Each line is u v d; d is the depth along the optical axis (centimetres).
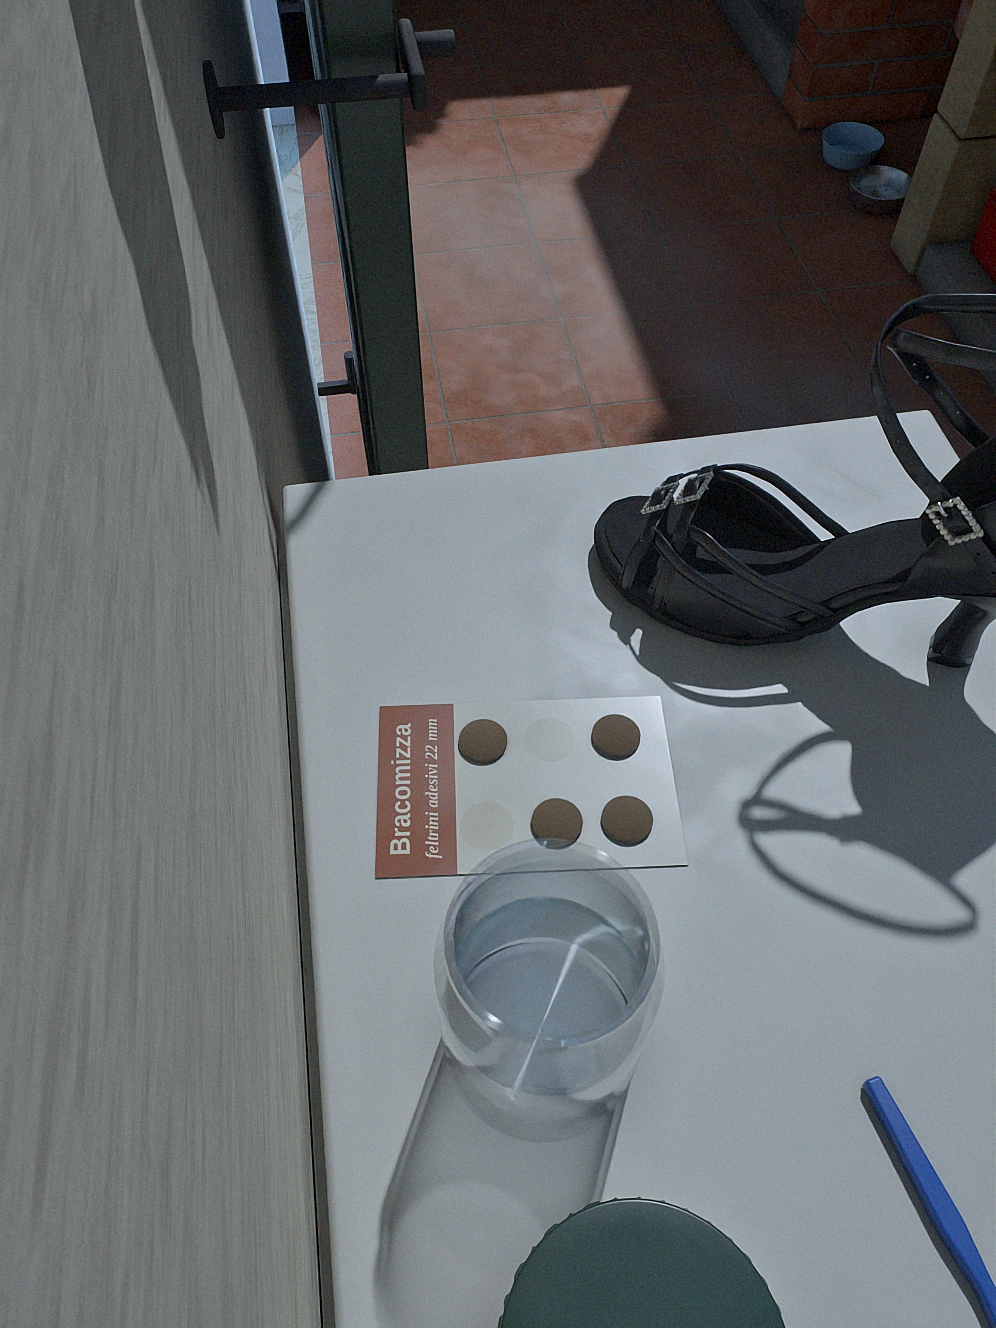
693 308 196.9
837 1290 34.6
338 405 181.0
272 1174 30.6
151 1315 17.7
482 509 55.5
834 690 48.6
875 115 234.8
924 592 44.4
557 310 196.7
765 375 185.5
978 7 171.8
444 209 216.8
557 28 264.6
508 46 259.0
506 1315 27.8
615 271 203.9
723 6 267.3
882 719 47.7
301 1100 38.3
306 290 200.4
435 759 46.4
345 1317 34.2
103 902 18.0
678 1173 36.6
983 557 41.2
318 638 50.5
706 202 218.1
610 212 216.0
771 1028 39.5
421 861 43.5
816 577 48.9
